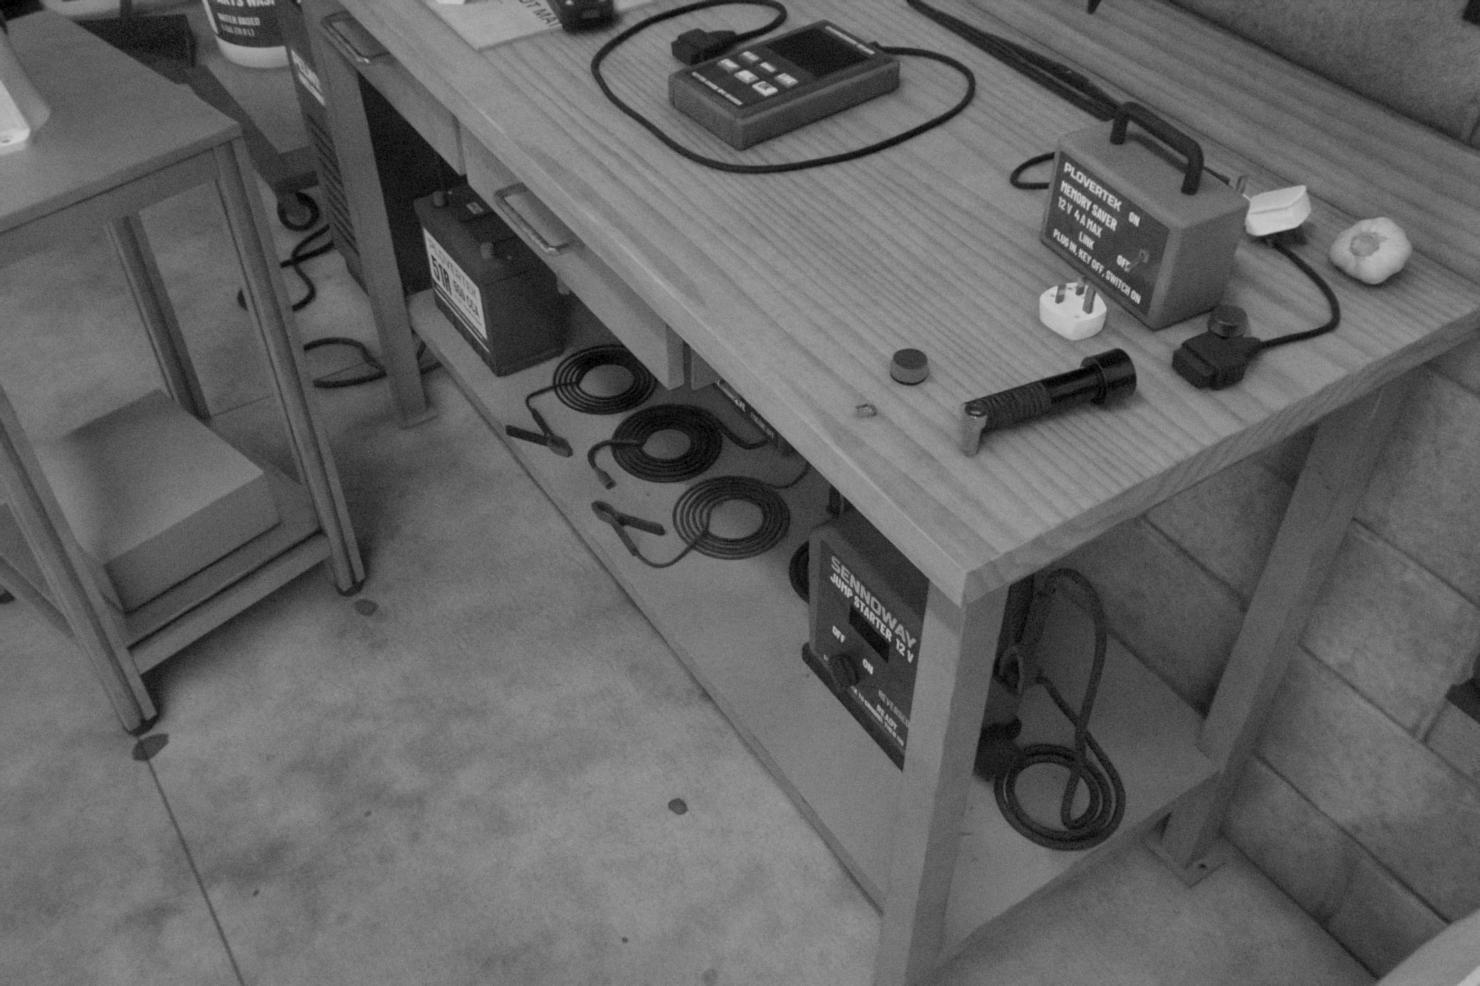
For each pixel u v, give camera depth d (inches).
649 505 78.31
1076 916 69.92
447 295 88.39
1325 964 68.45
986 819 63.71
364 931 68.88
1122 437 42.18
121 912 69.64
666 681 80.23
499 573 86.22
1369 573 58.09
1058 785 65.11
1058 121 56.06
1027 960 68.18
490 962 67.74
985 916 60.23
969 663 44.13
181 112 64.39
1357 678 60.96
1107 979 67.58
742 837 72.83
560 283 92.63
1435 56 47.29
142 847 72.23
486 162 61.83
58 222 59.81
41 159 61.16
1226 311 45.81
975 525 39.36
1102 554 72.56
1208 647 68.36
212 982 67.03
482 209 85.41
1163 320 45.72
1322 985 67.68
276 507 80.14
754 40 60.93
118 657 73.28
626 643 82.25
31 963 67.79
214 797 74.38
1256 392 43.80
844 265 48.64
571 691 79.63
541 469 80.36
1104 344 45.52
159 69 131.82
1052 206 48.36
